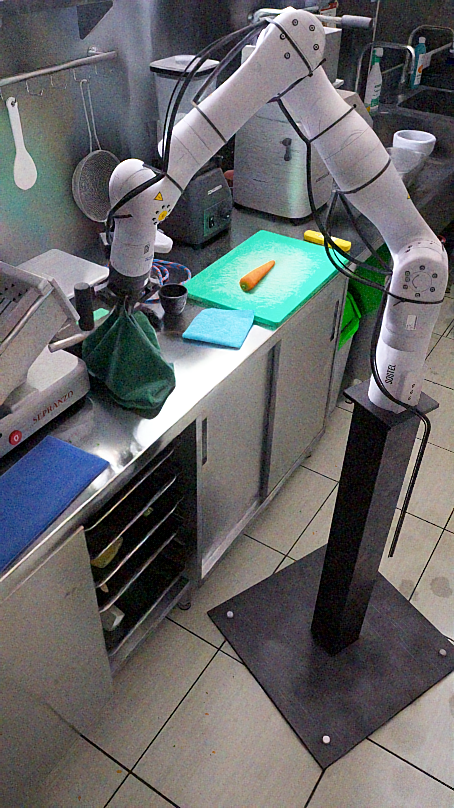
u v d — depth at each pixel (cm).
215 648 182.9
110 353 132.5
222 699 171.3
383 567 206.1
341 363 245.5
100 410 130.1
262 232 195.0
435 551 211.5
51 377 123.8
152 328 139.8
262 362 168.2
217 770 157.1
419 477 238.1
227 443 167.9
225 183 189.8
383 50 323.1
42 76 153.0
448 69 370.0
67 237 180.4
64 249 181.1
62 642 126.9
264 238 191.7
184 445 149.5
